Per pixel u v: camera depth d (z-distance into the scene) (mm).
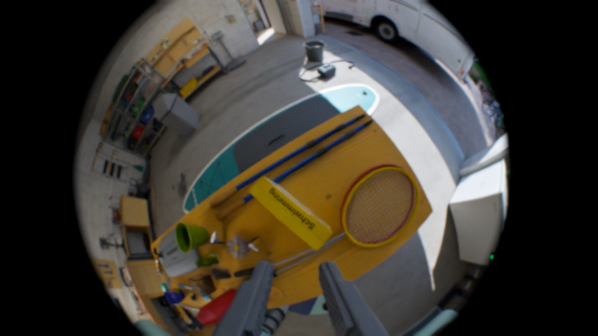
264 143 1323
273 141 1282
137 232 1276
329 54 1609
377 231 309
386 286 721
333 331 655
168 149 1919
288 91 1504
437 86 1021
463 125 753
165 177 1727
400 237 282
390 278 739
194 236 337
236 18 1247
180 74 1705
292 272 330
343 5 1219
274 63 1794
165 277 417
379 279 771
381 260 279
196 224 446
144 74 842
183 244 339
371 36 1681
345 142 398
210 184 1373
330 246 330
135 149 1774
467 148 690
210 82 2185
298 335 705
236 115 1592
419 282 592
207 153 1542
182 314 765
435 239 686
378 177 332
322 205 366
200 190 1390
